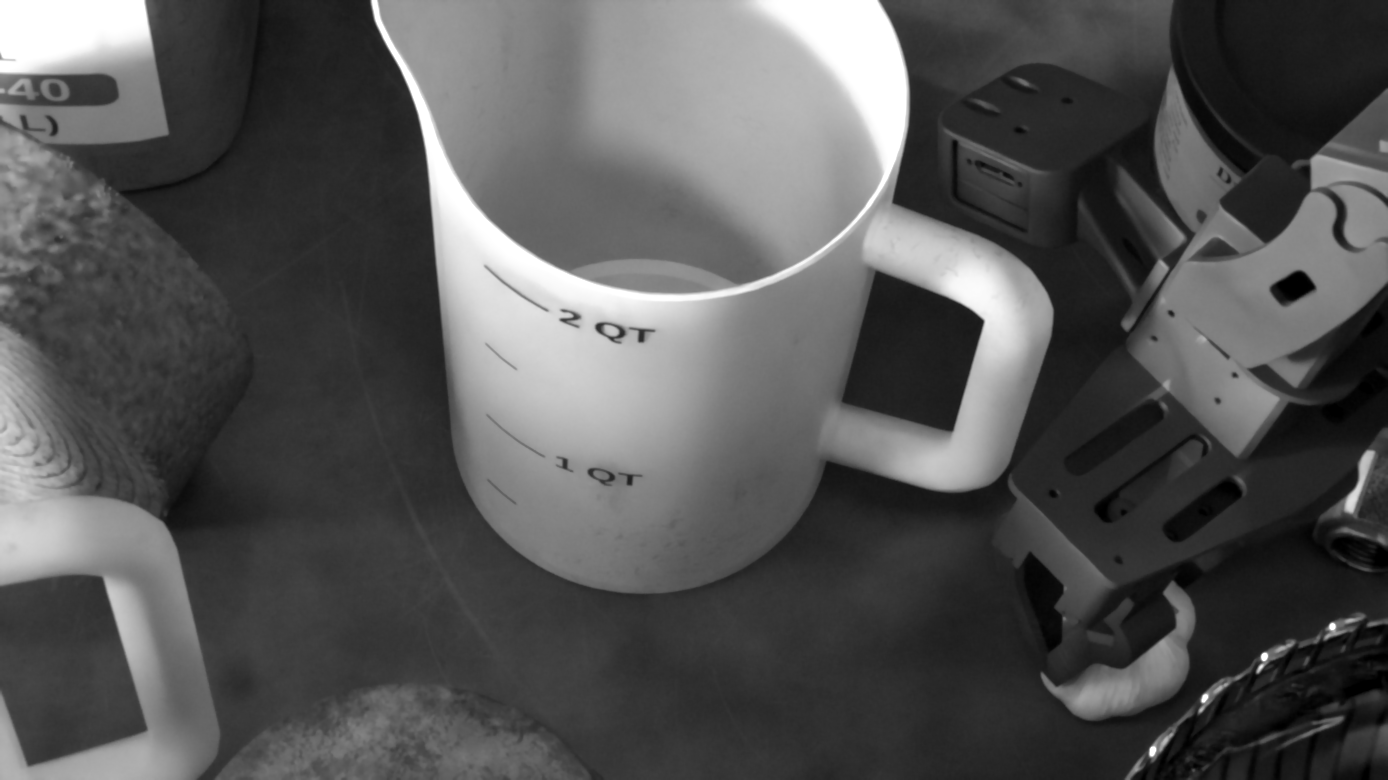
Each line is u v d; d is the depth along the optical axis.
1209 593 0.987
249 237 1.024
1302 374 0.830
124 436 0.872
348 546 0.978
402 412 0.999
